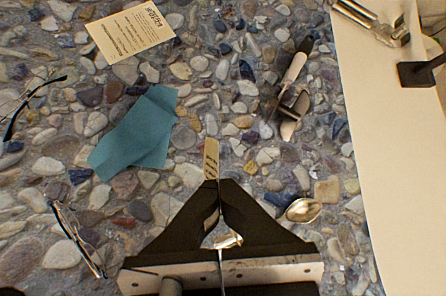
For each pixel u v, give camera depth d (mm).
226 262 109
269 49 554
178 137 468
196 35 541
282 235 130
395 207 479
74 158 434
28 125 442
